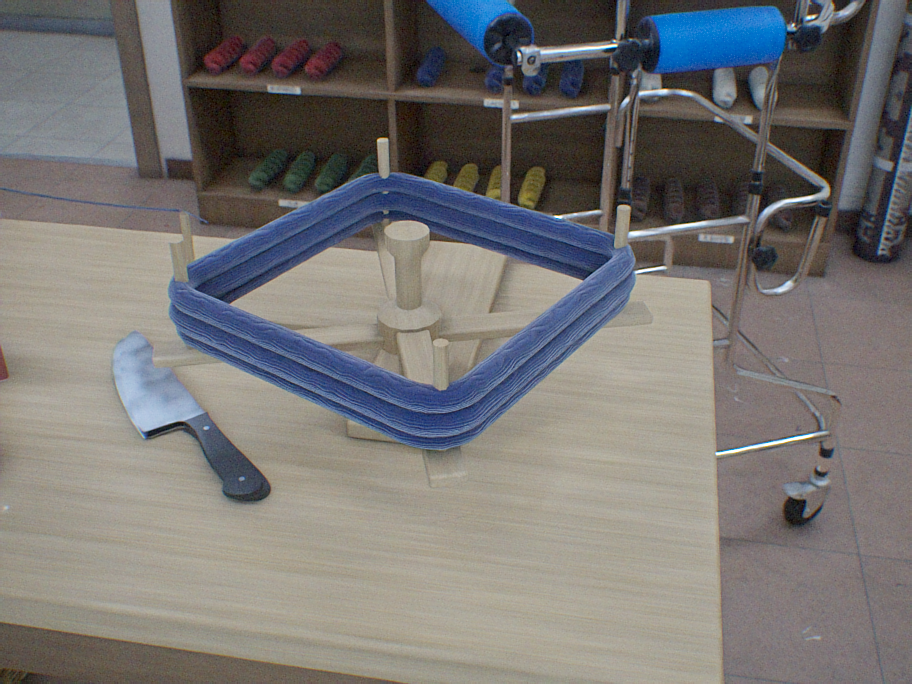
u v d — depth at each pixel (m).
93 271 1.282
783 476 2.176
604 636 0.798
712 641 0.794
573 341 0.912
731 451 1.891
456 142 3.191
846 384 2.458
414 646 0.790
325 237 1.082
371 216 1.139
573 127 3.101
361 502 0.926
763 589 1.907
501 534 0.892
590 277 0.938
